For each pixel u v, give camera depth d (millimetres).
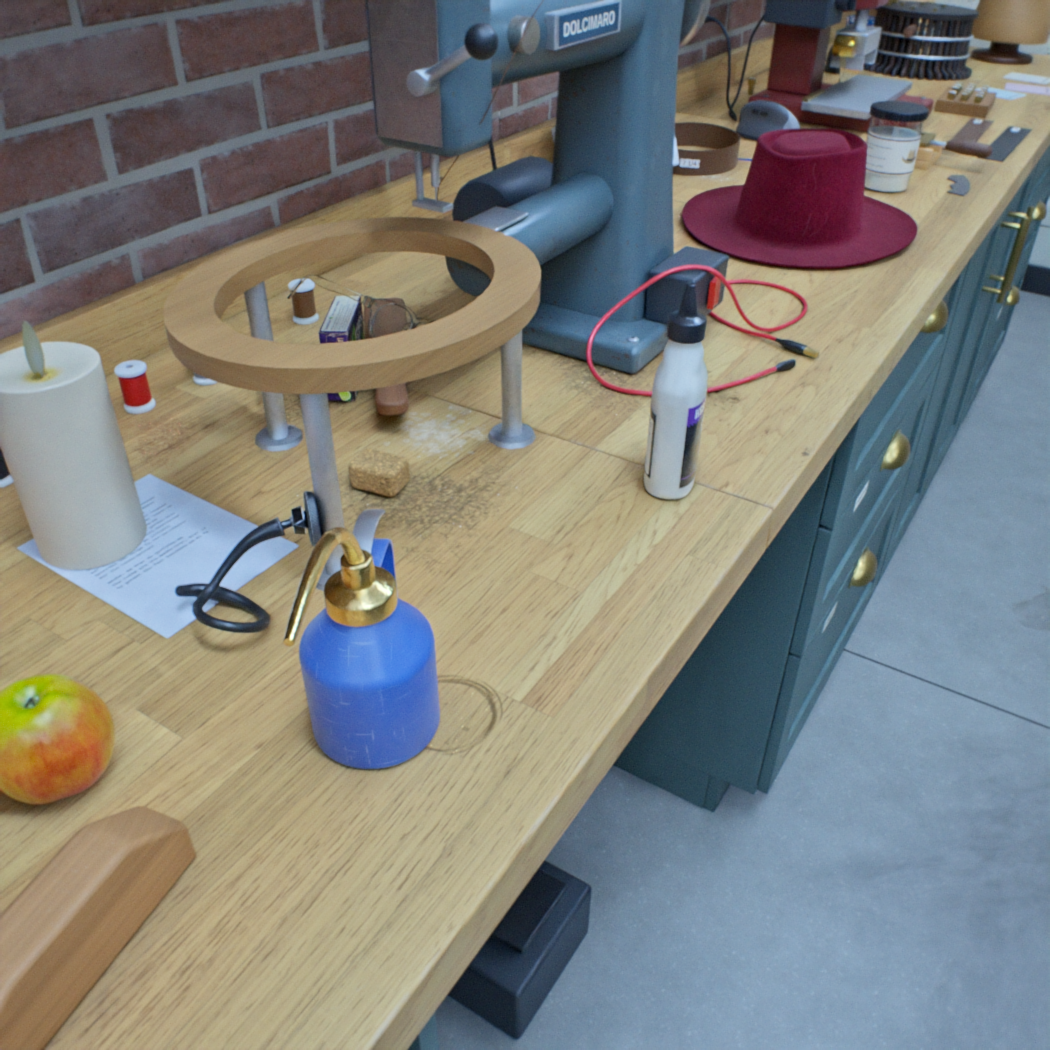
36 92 818
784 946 1425
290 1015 444
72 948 430
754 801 1640
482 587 697
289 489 797
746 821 1607
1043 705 1822
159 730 584
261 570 709
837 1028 1325
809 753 1726
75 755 515
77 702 522
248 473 817
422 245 802
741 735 1487
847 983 1378
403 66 675
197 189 1001
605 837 1580
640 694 622
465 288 844
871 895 1494
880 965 1400
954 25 2119
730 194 1435
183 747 574
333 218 1161
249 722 591
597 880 1515
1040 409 2764
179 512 768
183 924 481
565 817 570
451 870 508
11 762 502
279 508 775
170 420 888
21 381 645
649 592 694
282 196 1106
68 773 516
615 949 1420
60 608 674
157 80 915
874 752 1728
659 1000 1357
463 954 497
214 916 484
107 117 886
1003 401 2801
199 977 458
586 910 1382
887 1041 1310
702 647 1437
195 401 918
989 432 2654
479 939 511
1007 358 3032
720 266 996
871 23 2371
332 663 522
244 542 657
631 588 698
